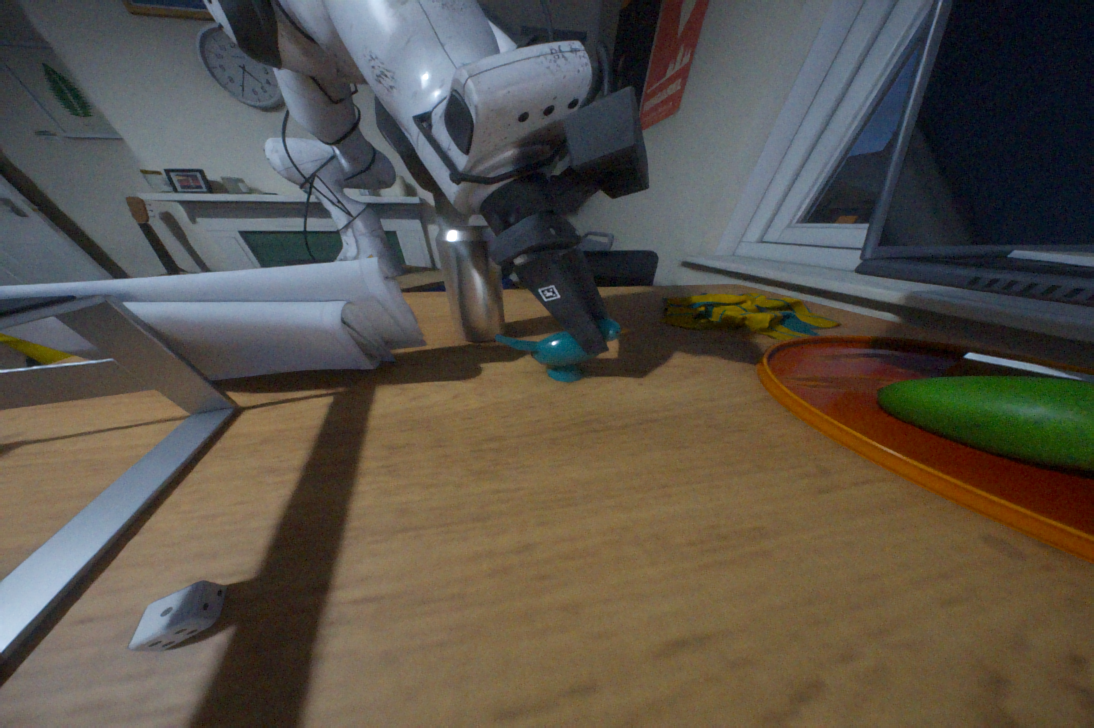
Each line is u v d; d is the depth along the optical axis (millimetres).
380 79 157
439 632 99
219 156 1266
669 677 90
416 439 187
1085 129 183
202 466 166
